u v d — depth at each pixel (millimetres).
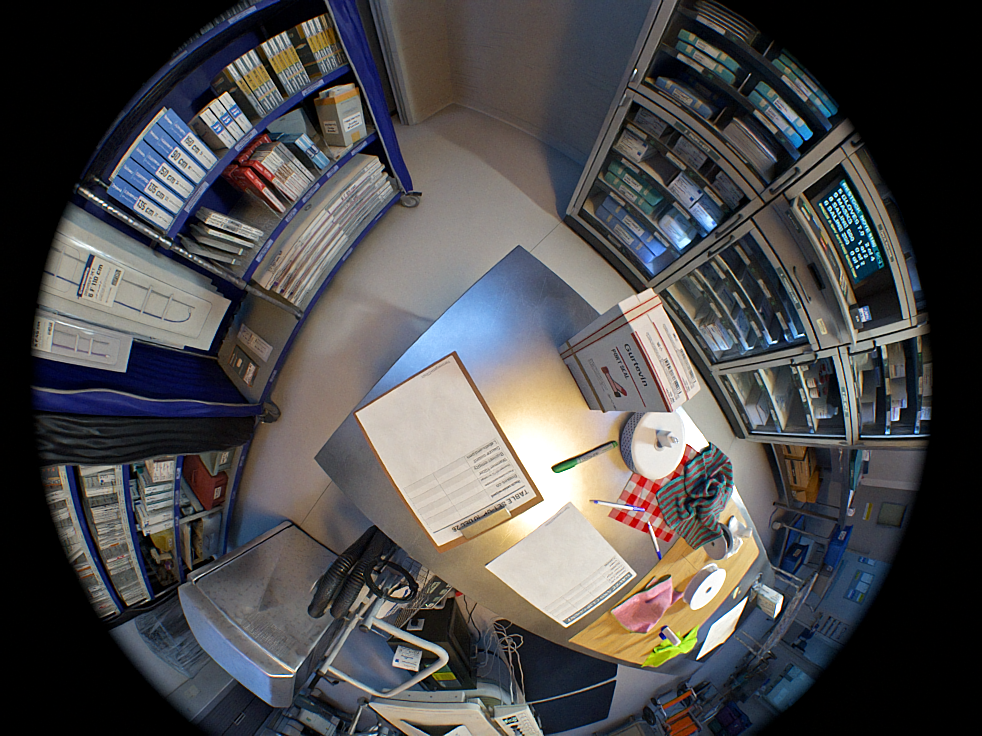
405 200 1337
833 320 299
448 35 756
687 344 1258
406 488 431
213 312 665
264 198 614
